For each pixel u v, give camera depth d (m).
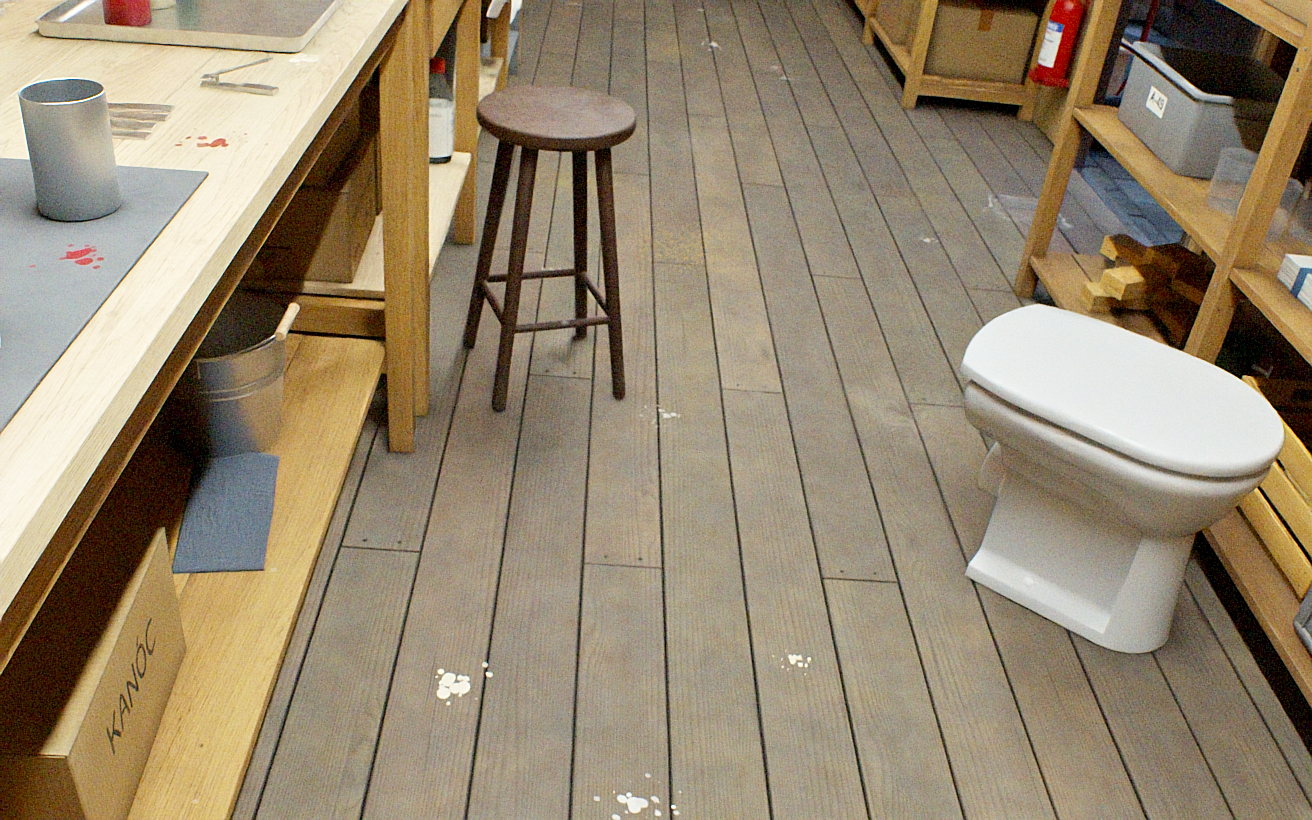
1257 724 1.785
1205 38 5.431
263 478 1.718
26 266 0.804
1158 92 2.481
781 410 2.434
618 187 3.375
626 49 4.592
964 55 4.248
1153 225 3.571
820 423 2.407
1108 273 2.629
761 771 1.626
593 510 2.091
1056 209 2.879
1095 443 1.700
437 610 1.836
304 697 1.656
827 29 5.184
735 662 1.803
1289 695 1.845
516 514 2.059
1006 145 4.054
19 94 0.828
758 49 4.782
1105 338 1.909
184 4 1.399
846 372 2.595
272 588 1.527
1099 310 2.703
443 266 2.844
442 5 1.996
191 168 0.985
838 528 2.114
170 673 1.350
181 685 1.370
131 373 0.715
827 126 4.028
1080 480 1.796
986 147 4.012
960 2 4.220
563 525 2.046
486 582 1.902
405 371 2.081
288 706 1.647
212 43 1.266
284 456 1.773
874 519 2.147
